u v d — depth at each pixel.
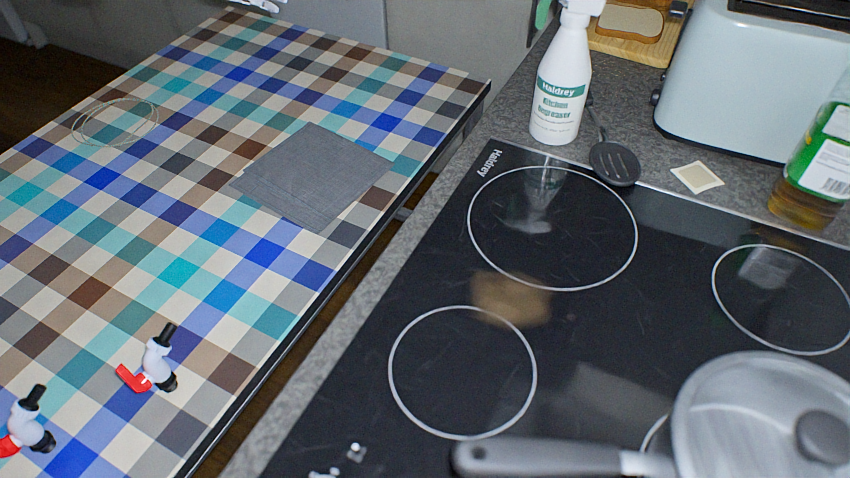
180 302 0.857
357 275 1.797
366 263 1.828
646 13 1.006
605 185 0.749
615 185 0.748
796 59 0.663
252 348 0.803
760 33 0.663
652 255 0.669
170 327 0.705
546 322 0.610
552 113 0.771
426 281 0.649
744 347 0.586
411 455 0.519
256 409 1.505
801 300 0.623
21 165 1.073
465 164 0.790
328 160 1.060
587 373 0.570
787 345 0.586
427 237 0.693
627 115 0.858
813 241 0.679
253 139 1.111
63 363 0.791
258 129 1.132
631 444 0.522
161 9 2.103
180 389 0.763
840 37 0.641
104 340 0.815
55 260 0.915
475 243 0.686
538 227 0.701
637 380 0.564
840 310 0.614
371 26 1.682
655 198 0.731
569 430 0.531
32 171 1.061
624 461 0.410
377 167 1.044
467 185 0.753
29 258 0.919
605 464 0.401
